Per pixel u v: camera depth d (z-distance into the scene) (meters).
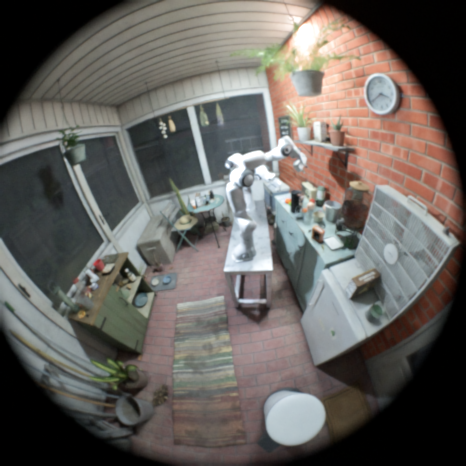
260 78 1.690
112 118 1.698
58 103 0.705
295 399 0.415
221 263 2.196
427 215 0.258
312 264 1.035
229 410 0.694
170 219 2.258
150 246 2.188
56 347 0.551
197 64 1.316
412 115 0.244
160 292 1.927
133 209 2.375
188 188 2.726
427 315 0.250
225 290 1.798
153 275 2.226
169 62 1.098
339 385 0.615
